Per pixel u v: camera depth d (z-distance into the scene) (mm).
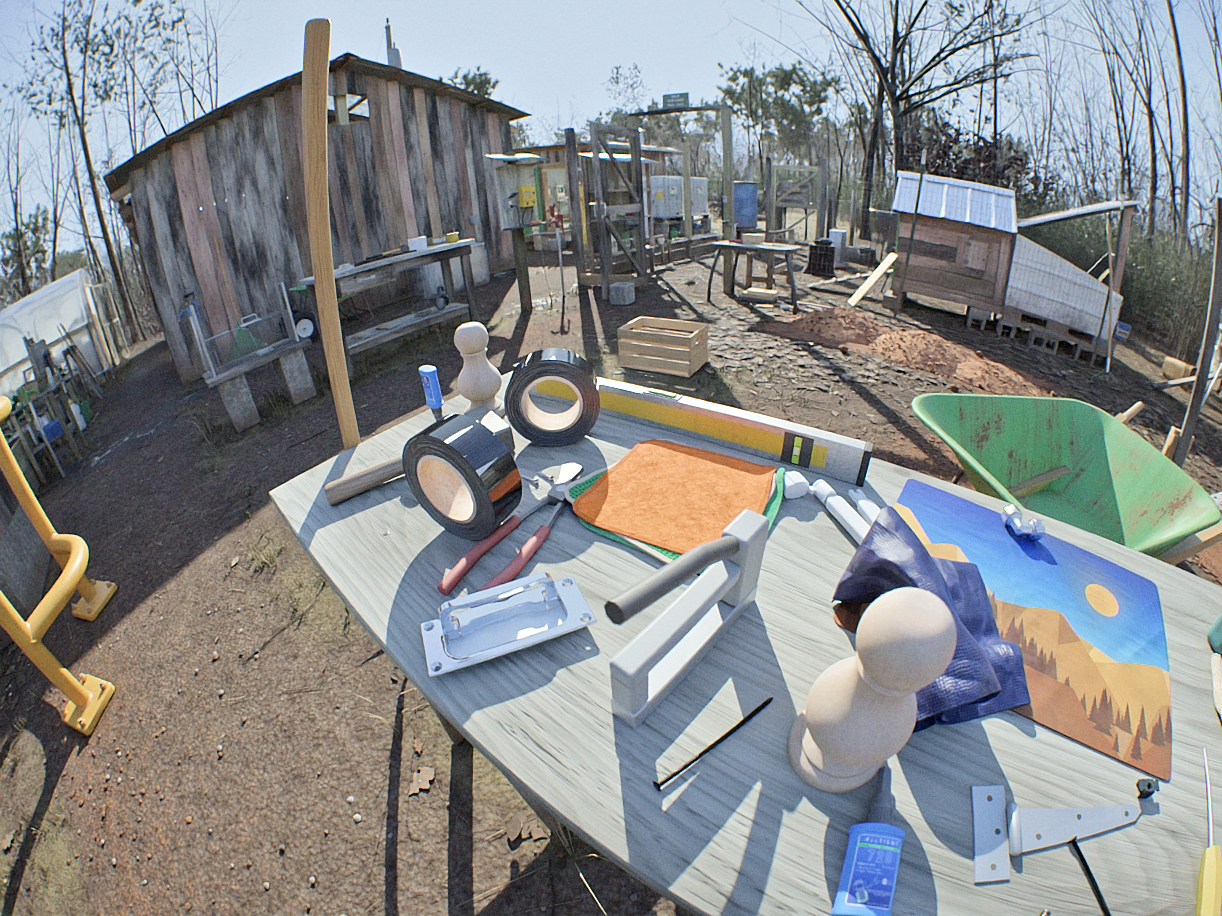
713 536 475
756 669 346
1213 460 1471
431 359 3554
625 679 280
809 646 357
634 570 456
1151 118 5647
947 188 3489
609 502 537
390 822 807
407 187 5597
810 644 359
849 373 2768
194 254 3763
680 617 312
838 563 435
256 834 716
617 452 650
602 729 314
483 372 727
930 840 198
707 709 321
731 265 4638
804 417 2302
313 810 804
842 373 2784
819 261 5722
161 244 3401
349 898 636
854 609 380
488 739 309
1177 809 109
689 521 499
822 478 561
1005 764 223
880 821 208
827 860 208
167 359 5980
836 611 382
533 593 419
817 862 208
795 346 3212
